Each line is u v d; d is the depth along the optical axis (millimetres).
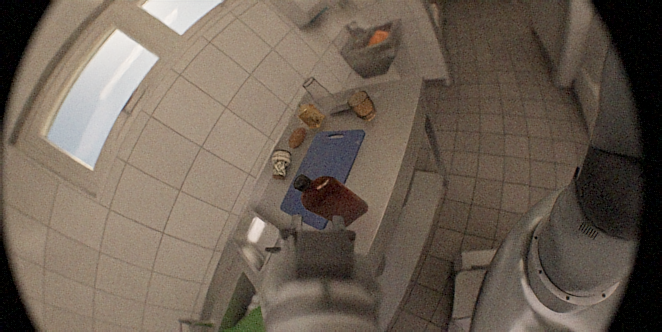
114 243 422
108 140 410
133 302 452
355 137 607
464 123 1207
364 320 71
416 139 590
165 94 514
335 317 68
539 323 101
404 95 560
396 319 936
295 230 190
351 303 80
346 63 1135
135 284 472
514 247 186
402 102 553
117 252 428
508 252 193
